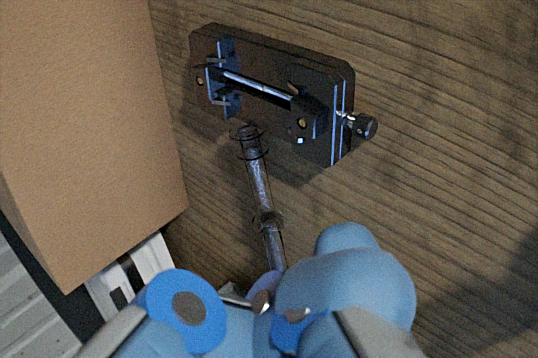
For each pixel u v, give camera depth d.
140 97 0.255
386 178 0.184
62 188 0.236
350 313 0.069
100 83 0.230
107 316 0.447
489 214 0.155
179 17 0.222
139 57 0.243
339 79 0.161
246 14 0.190
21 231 0.270
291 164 0.222
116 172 0.262
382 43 0.152
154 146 0.277
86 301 0.681
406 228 0.190
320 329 0.070
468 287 0.180
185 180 0.310
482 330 0.185
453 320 0.196
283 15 0.176
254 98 0.202
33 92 0.202
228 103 0.210
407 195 0.180
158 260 0.379
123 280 0.370
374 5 0.146
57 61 0.205
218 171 0.273
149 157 0.278
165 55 0.249
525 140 0.130
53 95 0.211
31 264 0.730
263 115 0.204
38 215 0.230
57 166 0.229
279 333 0.079
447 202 0.167
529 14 0.107
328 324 0.069
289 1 0.170
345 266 0.074
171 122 0.281
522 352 0.172
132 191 0.277
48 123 0.215
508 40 0.118
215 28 0.199
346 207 0.210
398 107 0.162
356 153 0.188
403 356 0.059
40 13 0.187
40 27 0.190
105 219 0.268
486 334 0.184
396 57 0.151
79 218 0.253
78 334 0.635
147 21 0.237
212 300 0.086
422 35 0.139
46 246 0.241
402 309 0.072
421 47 0.142
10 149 0.203
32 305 0.739
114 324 0.071
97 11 0.211
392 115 0.165
